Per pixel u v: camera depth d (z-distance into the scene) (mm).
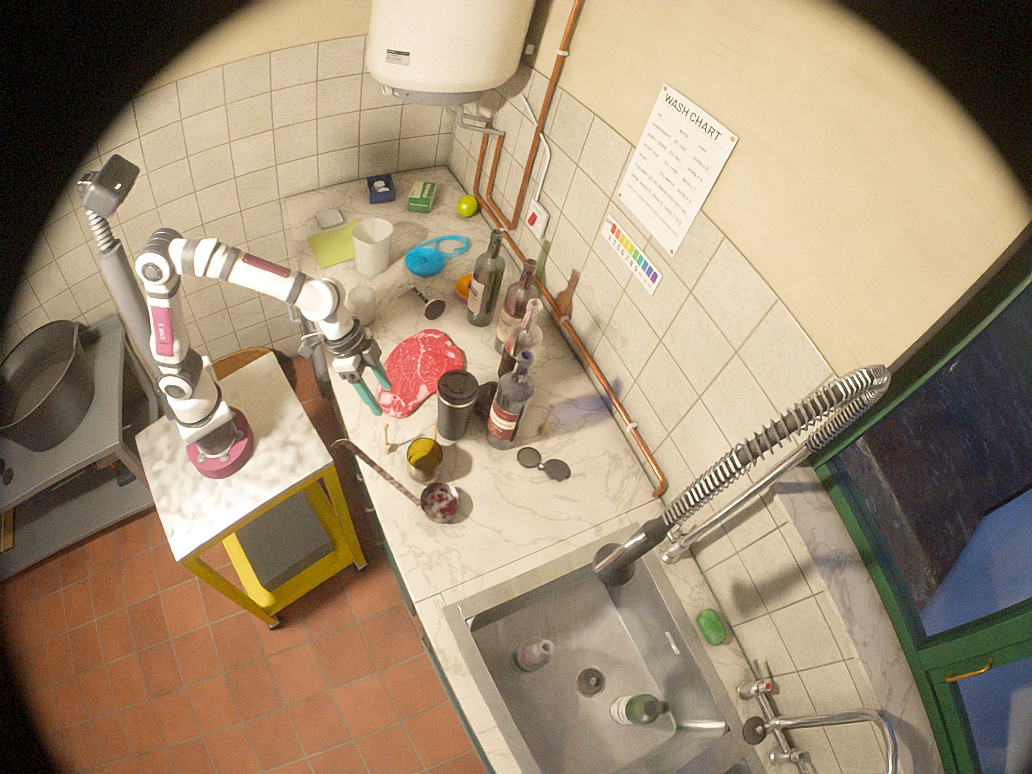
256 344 1948
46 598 1361
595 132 914
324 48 951
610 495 1190
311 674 1642
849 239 558
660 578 1130
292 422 1081
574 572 1124
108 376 1259
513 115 1143
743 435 908
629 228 966
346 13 869
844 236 564
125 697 1355
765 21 454
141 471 1391
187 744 1376
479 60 828
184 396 760
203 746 1396
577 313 1267
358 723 1613
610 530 1153
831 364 679
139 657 1446
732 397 900
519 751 906
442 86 871
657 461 1189
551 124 1027
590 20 740
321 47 942
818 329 677
